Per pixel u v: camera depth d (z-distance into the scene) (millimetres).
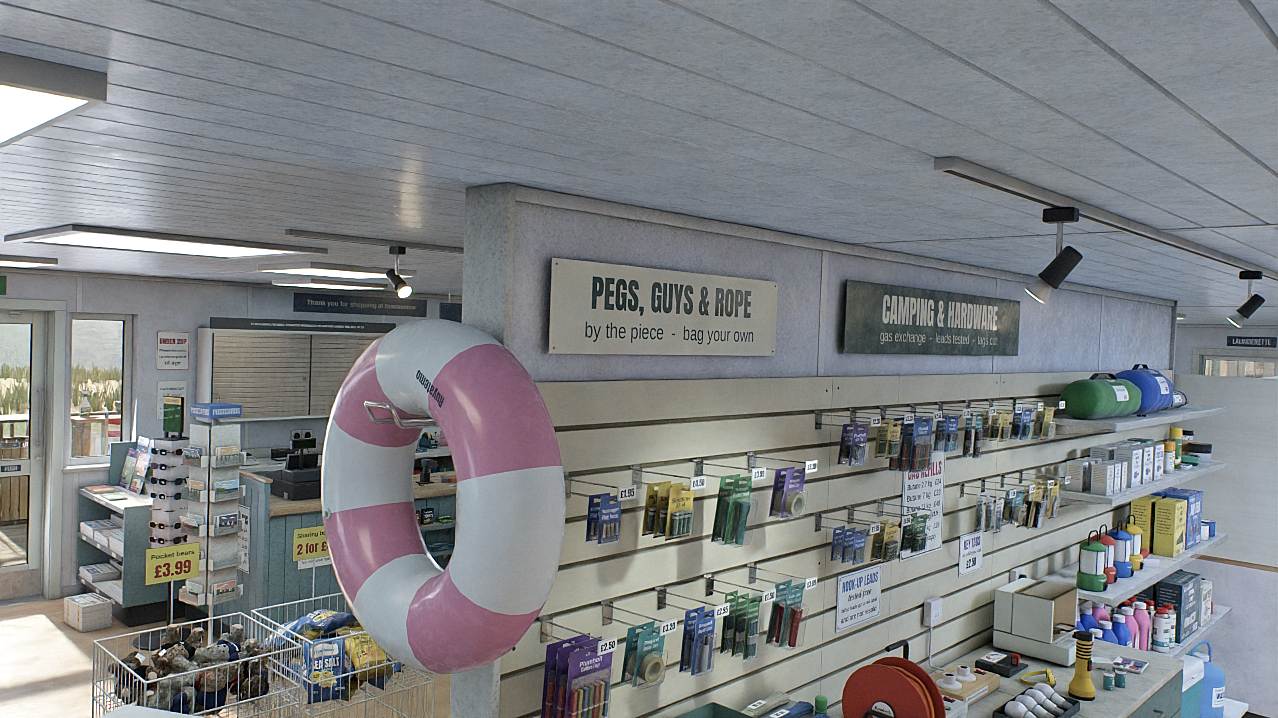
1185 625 4494
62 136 1530
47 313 6626
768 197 1922
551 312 1932
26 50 1031
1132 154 1372
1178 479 4417
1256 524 5093
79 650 5632
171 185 2061
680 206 2106
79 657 5518
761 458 2495
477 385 1621
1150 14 797
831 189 1791
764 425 2498
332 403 7882
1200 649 5134
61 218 2882
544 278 1944
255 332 7346
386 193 2065
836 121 1229
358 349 8035
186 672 3355
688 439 2273
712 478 2348
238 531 5383
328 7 853
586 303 2002
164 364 7089
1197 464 4829
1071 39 869
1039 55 920
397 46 966
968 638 3520
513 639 1658
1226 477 5192
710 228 2309
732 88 1083
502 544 1563
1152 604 4415
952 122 1216
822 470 2716
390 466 1926
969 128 1251
